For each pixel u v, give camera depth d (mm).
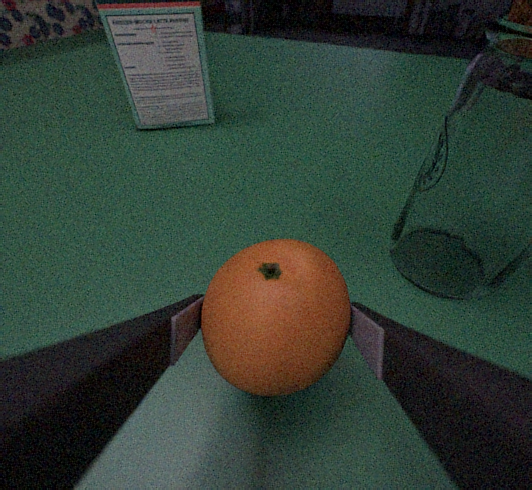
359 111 367
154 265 189
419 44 3995
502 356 147
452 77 464
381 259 193
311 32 4568
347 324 84
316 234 209
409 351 56
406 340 59
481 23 4179
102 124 341
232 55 560
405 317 162
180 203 235
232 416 128
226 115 359
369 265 189
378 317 78
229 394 134
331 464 116
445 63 520
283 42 637
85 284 178
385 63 520
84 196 242
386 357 66
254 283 75
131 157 287
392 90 421
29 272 185
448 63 520
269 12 4744
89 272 185
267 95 407
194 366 143
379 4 4458
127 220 220
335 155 289
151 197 241
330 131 327
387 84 440
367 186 252
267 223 218
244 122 344
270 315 71
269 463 116
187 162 280
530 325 159
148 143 307
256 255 84
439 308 166
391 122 344
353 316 91
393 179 259
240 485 112
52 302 169
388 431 124
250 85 437
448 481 112
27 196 242
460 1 4136
